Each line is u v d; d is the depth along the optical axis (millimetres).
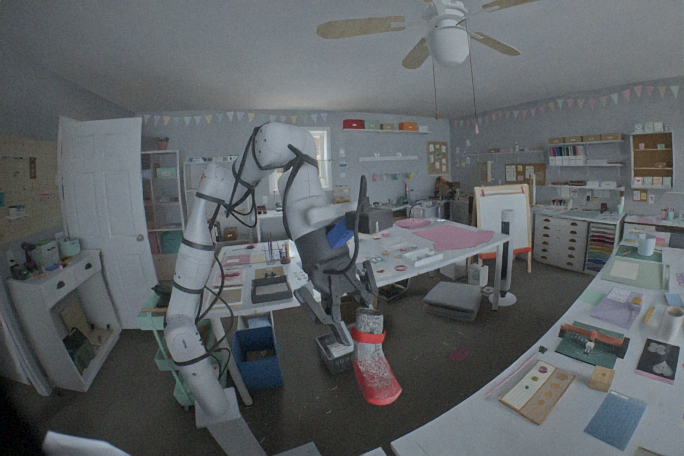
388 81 2684
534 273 2743
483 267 2618
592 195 2812
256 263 1598
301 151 400
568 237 2643
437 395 1177
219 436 351
